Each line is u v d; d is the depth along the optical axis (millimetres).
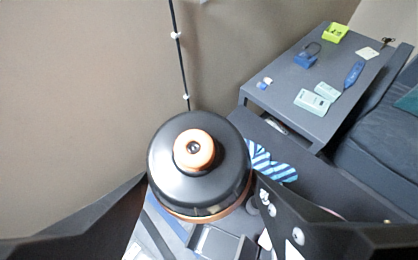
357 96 676
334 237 58
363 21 1492
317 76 732
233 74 658
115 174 511
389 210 481
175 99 508
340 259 56
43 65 257
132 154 514
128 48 329
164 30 359
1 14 204
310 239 69
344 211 479
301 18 798
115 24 291
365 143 1124
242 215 473
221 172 97
